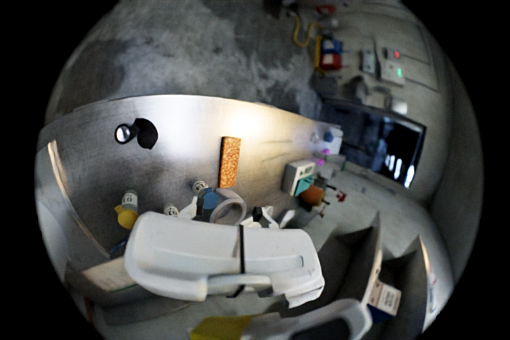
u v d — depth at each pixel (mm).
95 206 111
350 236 596
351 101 1737
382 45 826
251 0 555
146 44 381
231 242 113
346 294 277
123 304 143
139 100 128
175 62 623
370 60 1121
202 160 254
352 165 2021
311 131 522
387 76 1007
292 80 1506
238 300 343
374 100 1429
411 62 571
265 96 1341
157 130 167
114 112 104
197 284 64
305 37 1265
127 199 138
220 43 746
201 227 114
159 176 201
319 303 331
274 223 167
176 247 86
